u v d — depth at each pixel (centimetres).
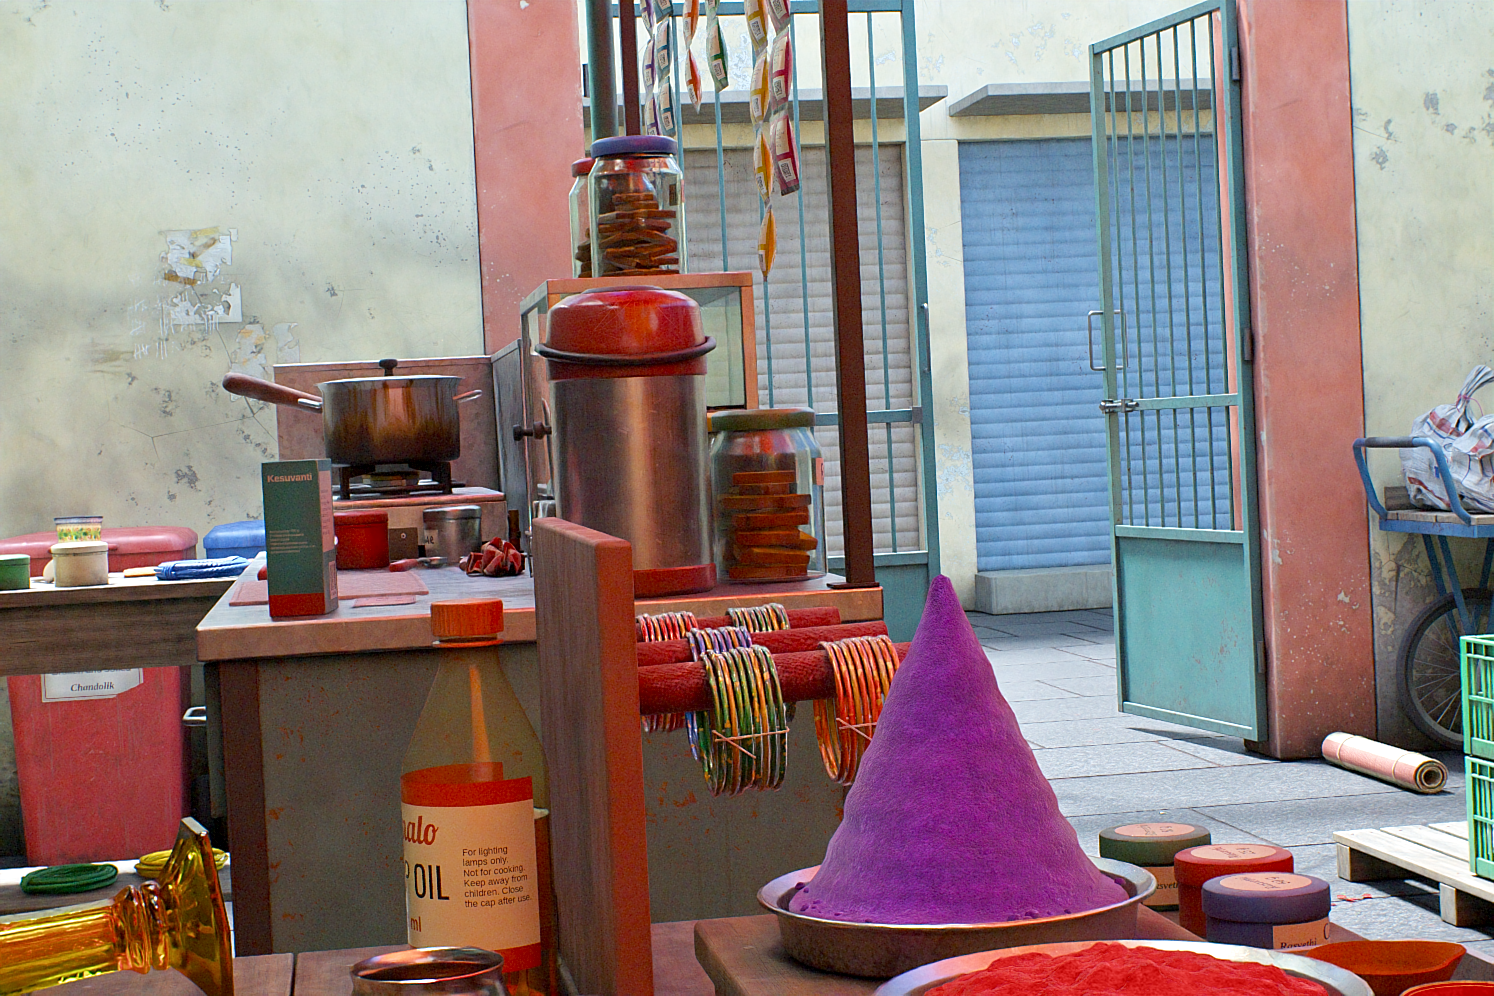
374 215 654.8
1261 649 702.1
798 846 239.7
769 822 239.2
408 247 656.4
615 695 102.1
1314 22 695.8
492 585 271.9
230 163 648.6
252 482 651.1
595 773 106.6
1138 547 774.2
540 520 133.2
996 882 85.4
